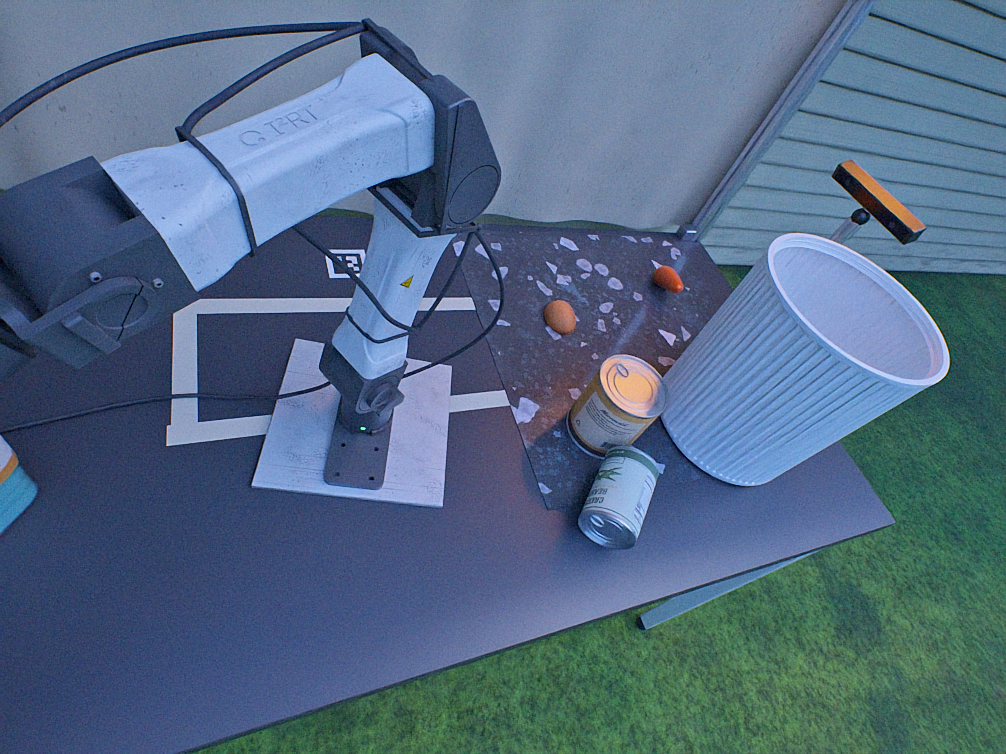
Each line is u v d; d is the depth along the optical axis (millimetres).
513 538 678
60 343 262
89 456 583
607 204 1136
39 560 515
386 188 449
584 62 855
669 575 715
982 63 2171
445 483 694
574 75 869
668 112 986
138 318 286
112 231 263
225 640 523
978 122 2467
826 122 2189
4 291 244
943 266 3547
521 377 838
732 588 1184
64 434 588
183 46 673
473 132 372
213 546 568
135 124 729
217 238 300
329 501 634
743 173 1111
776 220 2622
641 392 734
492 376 823
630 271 1097
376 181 366
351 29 354
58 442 581
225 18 658
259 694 507
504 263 989
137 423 619
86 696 469
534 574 658
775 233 2715
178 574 544
